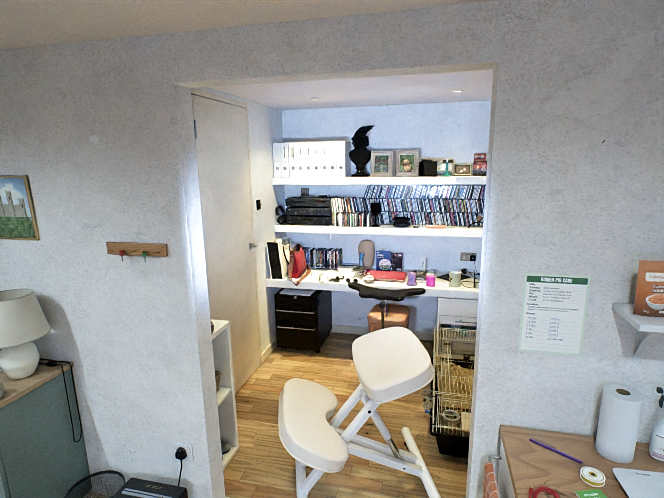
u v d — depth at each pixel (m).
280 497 2.284
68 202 1.853
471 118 3.681
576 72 1.292
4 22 1.429
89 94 1.711
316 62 1.470
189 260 1.770
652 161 1.296
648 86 1.256
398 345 2.168
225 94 2.981
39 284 1.996
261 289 3.746
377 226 3.793
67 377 2.034
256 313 3.625
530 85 1.329
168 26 1.498
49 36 1.594
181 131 1.674
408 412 3.029
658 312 1.273
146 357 1.938
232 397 2.571
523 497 1.241
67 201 1.853
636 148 1.298
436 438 2.554
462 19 1.334
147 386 1.975
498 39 1.323
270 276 3.909
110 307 1.925
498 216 1.438
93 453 2.159
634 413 1.331
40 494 1.913
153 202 1.750
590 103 1.301
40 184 1.868
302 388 2.353
